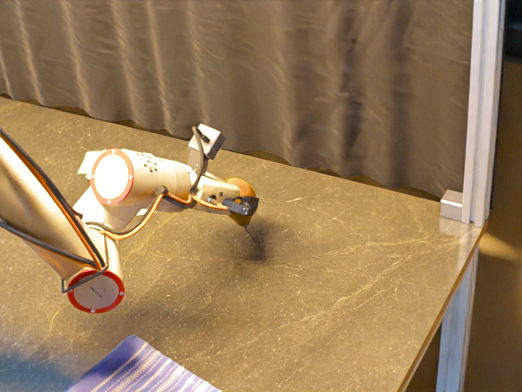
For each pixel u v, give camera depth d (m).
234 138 1.796
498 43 1.361
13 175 1.122
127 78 1.867
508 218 1.668
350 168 1.708
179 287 1.508
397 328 1.395
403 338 1.377
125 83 1.884
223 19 1.641
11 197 1.127
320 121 1.685
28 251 1.611
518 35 1.467
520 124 1.541
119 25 1.787
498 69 1.405
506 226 1.681
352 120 1.646
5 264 1.586
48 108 2.010
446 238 1.556
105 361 1.353
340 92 1.612
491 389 1.952
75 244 1.198
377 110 1.604
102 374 1.340
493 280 1.772
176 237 1.613
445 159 1.588
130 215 1.310
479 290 1.805
